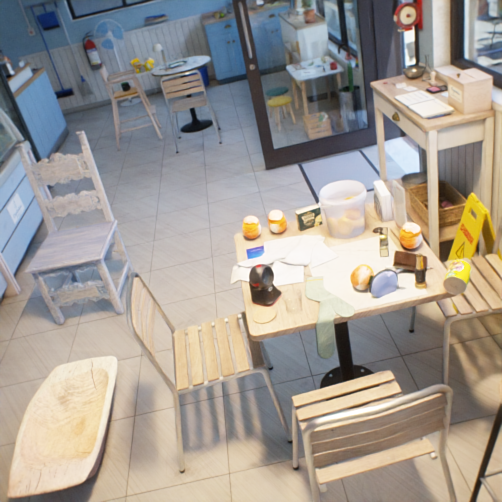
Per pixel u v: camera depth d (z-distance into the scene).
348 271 2.058
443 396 1.470
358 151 4.873
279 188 4.560
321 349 1.907
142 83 8.287
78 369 2.760
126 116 7.577
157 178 5.324
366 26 4.381
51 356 3.219
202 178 5.090
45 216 3.557
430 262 2.004
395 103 3.034
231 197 4.601
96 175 3.435
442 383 2.337
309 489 2.141
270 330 1.859
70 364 2.815
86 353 3.175
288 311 1.887
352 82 4.953
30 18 7.671
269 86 7.388
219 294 3.415
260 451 2.342
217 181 4.957
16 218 4.244
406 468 2.133
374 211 2.409
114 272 3.919
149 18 7.829
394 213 2.359
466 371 2.485
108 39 7.633
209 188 4.858
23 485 2.204
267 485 2.194
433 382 2.470
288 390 2.608
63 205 3.527
